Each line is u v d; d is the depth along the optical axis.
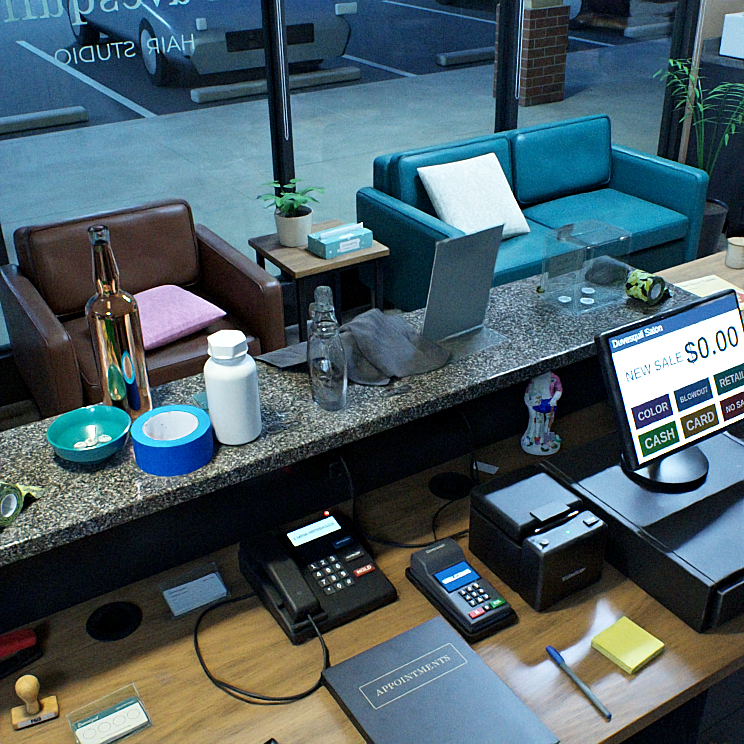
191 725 1.284
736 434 3.258
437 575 1.477
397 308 4.221
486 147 3.895
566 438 1.893
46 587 1.453
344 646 1.408
